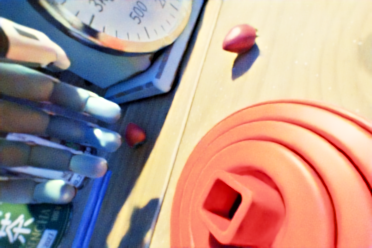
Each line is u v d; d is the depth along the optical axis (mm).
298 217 65
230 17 202
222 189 84
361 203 58
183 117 186
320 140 74
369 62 92
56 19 141
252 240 70
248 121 106
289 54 128
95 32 155
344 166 65
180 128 182
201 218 75
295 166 73
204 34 226
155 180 176
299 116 86
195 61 215
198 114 172
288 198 69
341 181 63
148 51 190
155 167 185
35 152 115
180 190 121
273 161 79
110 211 213
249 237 68
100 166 121
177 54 217
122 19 180
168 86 209
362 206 57
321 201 63
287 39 135
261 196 70
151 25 200
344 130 72
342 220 59
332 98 98
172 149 177
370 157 63
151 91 220
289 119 89
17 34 81
